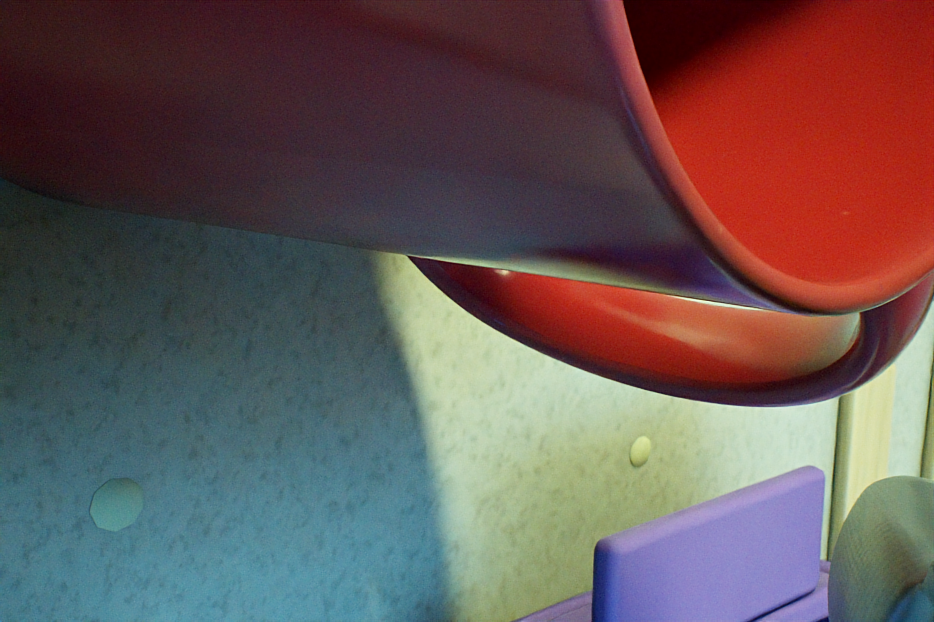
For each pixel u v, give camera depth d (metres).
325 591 0.231
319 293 0.222
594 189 0.115
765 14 0.175
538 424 0.262
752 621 0.264
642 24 0.185
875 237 0.145
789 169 0.160
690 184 0.112
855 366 0.177
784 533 0.266
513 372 0.256
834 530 0.339
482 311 0.215
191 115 0.139
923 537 0.181
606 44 0.104
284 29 0.123
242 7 0.124
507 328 0.214
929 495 0.191
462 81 0.114
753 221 0.154
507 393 0.255
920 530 0.182
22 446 0.190
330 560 0.231
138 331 0.200
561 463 0.268
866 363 0.175
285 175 0.139
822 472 0.274
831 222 0.150
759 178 0.161
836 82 0.166
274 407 0.219
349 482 0.231
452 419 0.246
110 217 0.195
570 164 0.114
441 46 0.113
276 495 0.221
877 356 0.173
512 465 0.259
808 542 0.272
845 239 0.146
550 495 0.267
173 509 0.208
